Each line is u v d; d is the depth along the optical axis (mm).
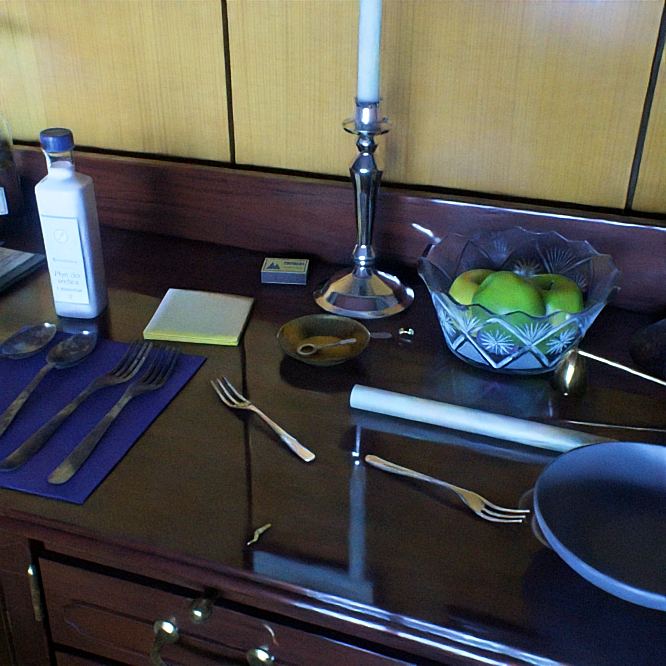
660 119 991
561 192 1062
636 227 1004
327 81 1097
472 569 706
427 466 812
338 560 713
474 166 1083
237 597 746
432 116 1072
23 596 843
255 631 757
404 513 759
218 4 1101
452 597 682
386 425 864
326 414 879
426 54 1042
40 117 1264
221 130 1177
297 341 984
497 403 895
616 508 749
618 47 973
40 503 772
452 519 753
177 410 884
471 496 767
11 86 1257
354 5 1046
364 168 984
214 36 1121
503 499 775
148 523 749
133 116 1212
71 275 1001
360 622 676
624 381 930
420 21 1028
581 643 649
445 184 1105
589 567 643
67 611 829
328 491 782
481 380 930
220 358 965
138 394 903
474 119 1057
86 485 787
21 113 1272
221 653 784
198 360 957
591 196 1052
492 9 997
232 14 1101
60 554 812
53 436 846
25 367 946
